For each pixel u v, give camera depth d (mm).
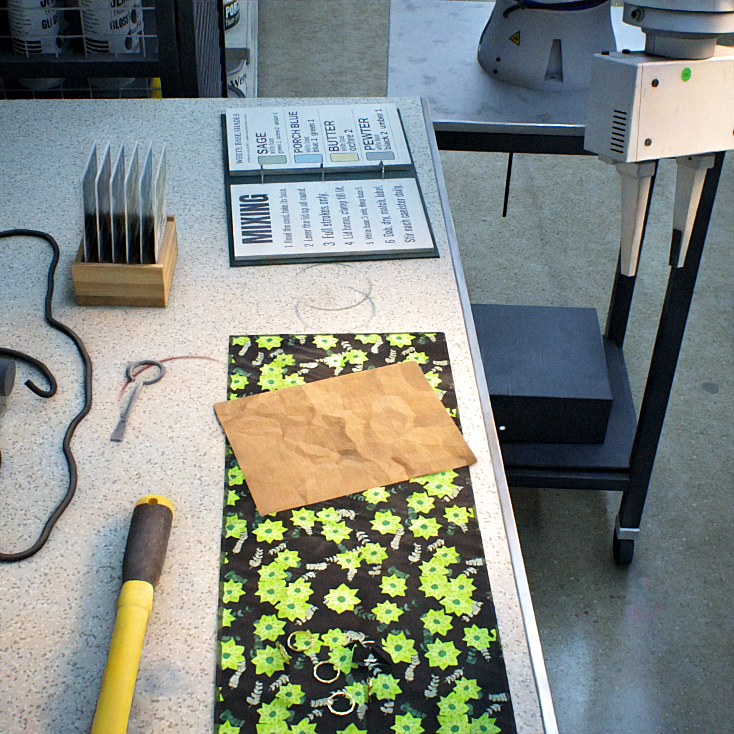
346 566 1049
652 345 2745
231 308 1317
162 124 1608
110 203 1247
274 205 1453
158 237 1292
